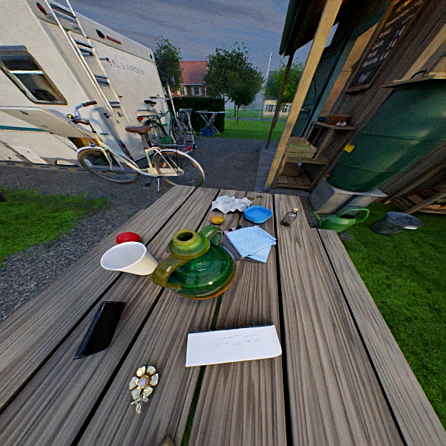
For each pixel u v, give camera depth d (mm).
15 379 222
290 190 2188
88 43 1575
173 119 2944
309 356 249
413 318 867
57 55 1462
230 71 20311
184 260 168
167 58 21329
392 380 406
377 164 1111
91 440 183
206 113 6308
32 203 1768
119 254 322
